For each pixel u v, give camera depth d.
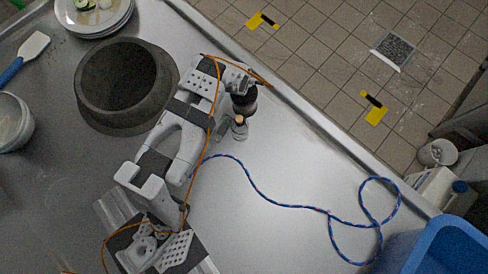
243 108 0.526
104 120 0.533
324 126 0.556
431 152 1.435
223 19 1.740
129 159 0.551
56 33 0.649
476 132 1.316
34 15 0.657
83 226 0.511
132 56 0.623
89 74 0.575
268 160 0.552
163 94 0.561
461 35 1.703
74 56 0.628
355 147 0.542
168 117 0.285
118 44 0.582
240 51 0.612
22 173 0.542
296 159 0.552
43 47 0.628
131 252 0.387
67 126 0.574
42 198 0.527
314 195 0.530
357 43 1.684
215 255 0.495
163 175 0.265
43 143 0.562
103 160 0.550
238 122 0.473
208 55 0.321
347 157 0.553
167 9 0.672
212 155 0.548
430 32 1.711
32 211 0.519
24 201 0.525
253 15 1.750
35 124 0.575
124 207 0.482
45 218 0.515
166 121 0.283
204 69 0.302
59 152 0.556
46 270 0.454
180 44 0.639
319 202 0.526
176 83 0.596
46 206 0.522
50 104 0.590
